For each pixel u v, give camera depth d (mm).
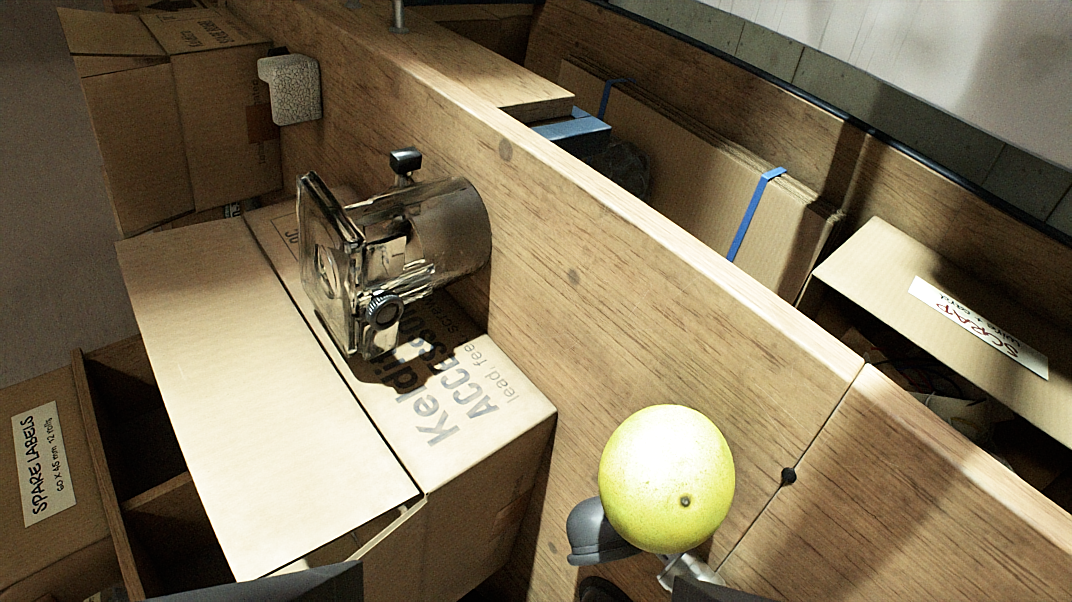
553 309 353
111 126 500
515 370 398
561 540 433
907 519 213
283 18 554
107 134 501
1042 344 561
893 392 218
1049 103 219
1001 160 756
